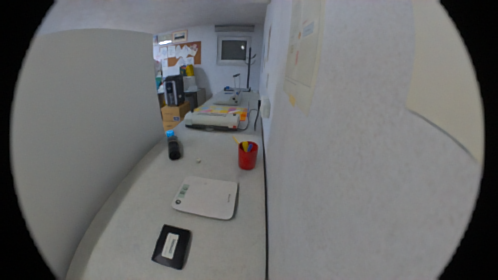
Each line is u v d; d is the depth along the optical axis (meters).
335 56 0.102
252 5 1.415
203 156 0.608
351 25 0.067
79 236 0.142
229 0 1.259
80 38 0.127
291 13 0.239
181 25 2.161
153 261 0.192
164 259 0.206
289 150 0.258
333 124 0.114
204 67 2.906
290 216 0.195
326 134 0.126
